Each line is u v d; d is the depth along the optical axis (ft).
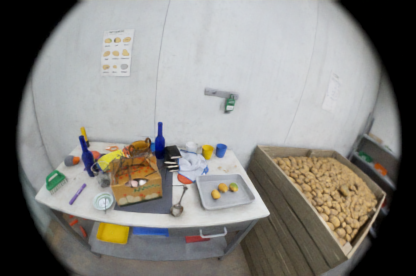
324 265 1.109
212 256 2.796
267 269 2.303
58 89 1.860
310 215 1.733
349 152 5.691
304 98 3.287
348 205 2.000
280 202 2.502
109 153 2.324
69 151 2.642
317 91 3.248
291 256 1.825
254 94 2.988
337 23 2.101
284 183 2.480
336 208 1.971
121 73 2.191
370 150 4.896
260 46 2.440
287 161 3.577
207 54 2.385
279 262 2.050
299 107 3.404
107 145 2.665
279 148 3.747
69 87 1.956
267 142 3.776
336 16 1.959
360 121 4.616
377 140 3.814
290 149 3.882
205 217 1.699
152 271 2.548
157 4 1.667
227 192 2.180
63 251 1.761
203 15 1.959
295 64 2.749
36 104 1.717
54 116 2.096
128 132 2.837
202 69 2.521
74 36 1.443
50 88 1.751
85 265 1.851
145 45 2.055
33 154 1.806
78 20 1.275
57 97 1.932
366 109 4.329
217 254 2.862
